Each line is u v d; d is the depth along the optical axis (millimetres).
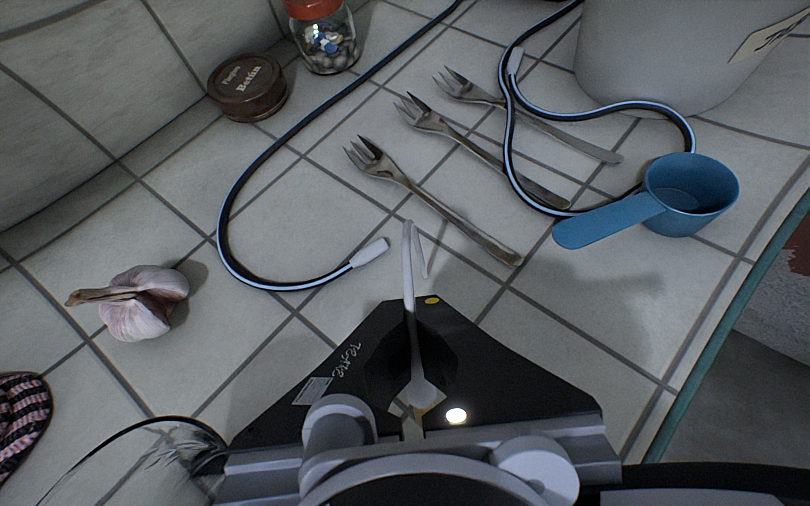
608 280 307
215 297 338
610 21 331
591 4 347
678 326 285
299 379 298
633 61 337
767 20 300
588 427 98
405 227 198
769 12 295
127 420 298
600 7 335
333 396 99
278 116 434
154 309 313
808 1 301
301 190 383
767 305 999
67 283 362
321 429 93
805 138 346
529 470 78
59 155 391
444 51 453
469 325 149
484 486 71
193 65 436
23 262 377
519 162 369
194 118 447
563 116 377
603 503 88
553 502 79
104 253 373
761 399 1043
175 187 402
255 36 470
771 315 1014
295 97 446
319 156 401
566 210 332
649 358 277
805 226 813
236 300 335
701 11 291
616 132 372
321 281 326
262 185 391
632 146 363
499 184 360
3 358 334
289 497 93
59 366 325
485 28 464
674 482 92
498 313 304
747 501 88
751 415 1029
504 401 109
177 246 368
